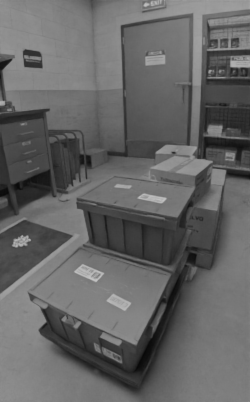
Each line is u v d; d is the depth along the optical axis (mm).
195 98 3046
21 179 1926
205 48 2319
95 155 3297
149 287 720
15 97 2373
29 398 668
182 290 1131
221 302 1035
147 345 731
